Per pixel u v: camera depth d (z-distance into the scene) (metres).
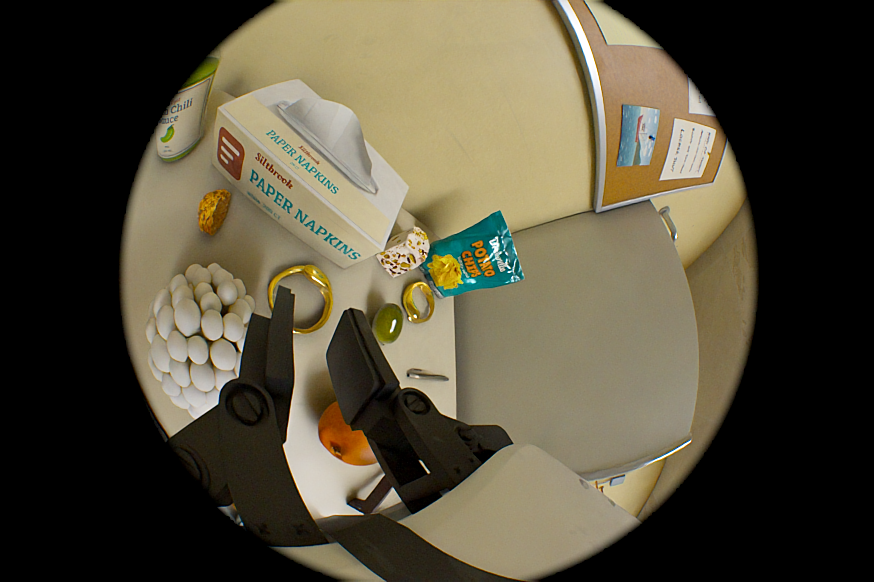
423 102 0.167
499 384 0.331
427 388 0.268
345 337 0.061
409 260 0.244
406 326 0.269
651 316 0.184
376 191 0.174
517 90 0.139
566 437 0.204
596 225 0.307
